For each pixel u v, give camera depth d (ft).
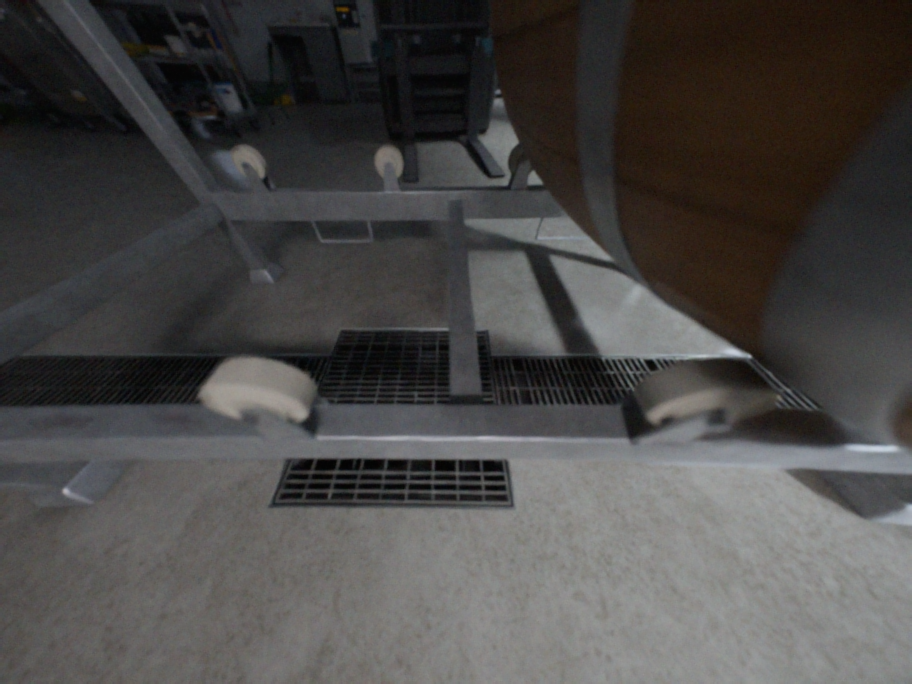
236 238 2.696
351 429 0.828
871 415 0.388
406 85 6.722
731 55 0.292
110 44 1.764
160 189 5.311
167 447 0.892
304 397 0.671
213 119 8.192
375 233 3.932
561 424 0.824
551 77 0.635
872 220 0.247
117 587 1.338
